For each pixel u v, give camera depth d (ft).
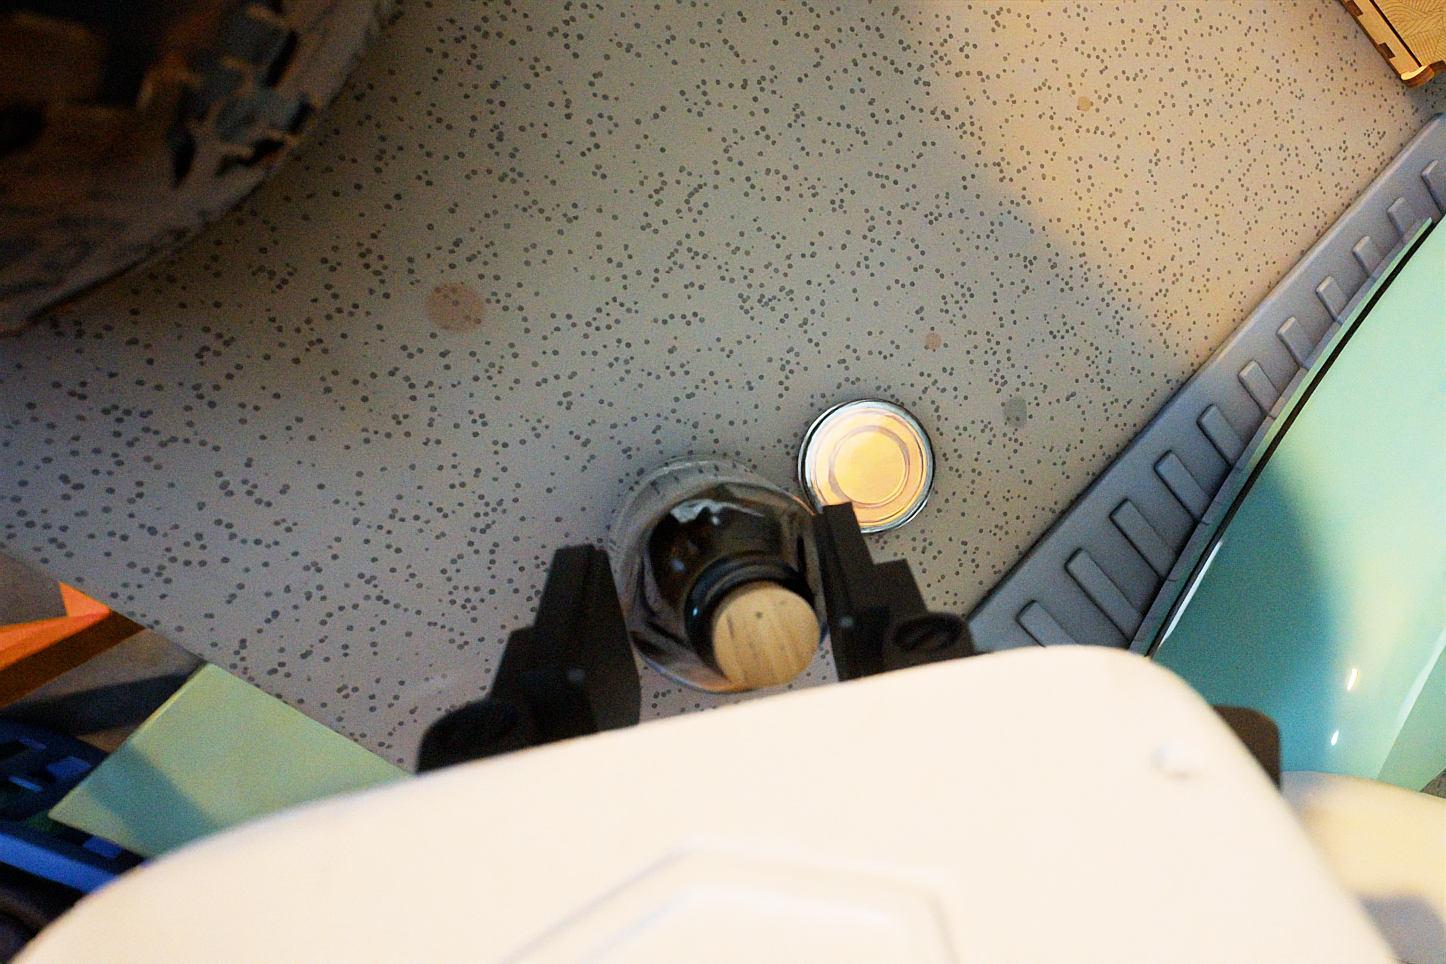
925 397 0.825
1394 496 0.806
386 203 0.641
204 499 0.615
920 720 0.292
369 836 0.254
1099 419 0.904
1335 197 1.003
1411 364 0.870
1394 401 0.855
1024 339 0.861
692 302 0.733
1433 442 0.813
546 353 0.693
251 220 0.611
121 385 0.593
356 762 2.489
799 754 0.278
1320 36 0.973
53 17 0.261
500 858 0.243
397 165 0.642
